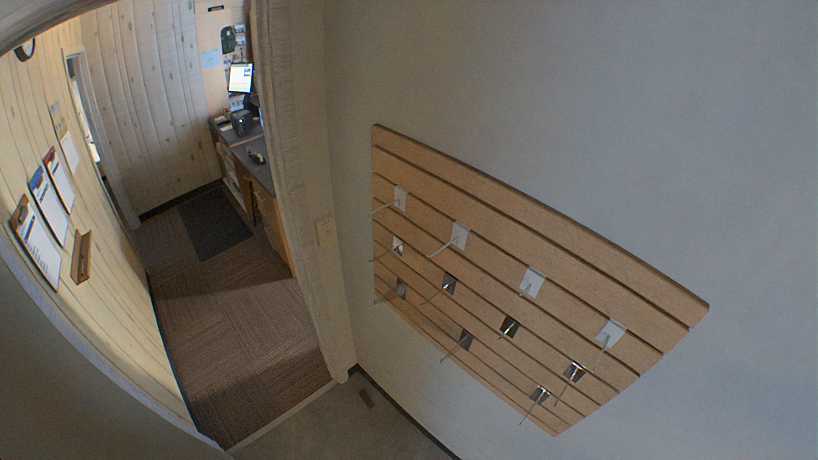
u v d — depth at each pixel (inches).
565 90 15.43
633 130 13.59
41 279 19.90
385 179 30.21
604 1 11.37
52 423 9.32
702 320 13.67
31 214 20.30
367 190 34.52
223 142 109.11
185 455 31.10
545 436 30.29
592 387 21.48
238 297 87.35
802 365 7.68
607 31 12.13
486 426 39.44
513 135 19.24
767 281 9.75
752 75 7.52
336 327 57.64
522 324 25.45
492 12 16.05
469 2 16.68
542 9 13.92
